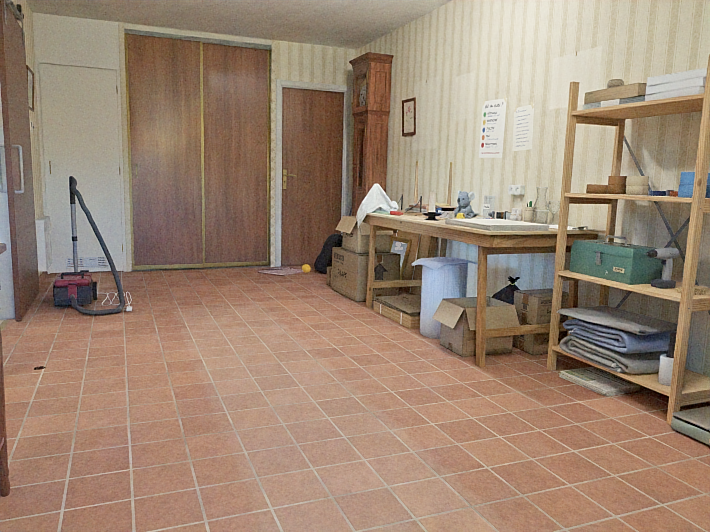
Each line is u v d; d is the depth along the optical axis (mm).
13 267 3892
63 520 1716
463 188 4716
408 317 4071
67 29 5582
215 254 6492
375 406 2645
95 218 5927
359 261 4830
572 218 3595
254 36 6176
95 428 2340
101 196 5917
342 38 6162
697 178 2366
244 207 6533
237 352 3403
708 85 2308
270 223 6630
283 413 2539
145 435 2289
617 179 3045
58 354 3277
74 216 4678
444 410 2620
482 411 2620
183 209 6251
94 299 4688
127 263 6106
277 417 2495
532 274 3962
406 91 5578
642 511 1845
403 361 3316
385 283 4716
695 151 2817
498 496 1911
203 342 3589
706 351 2799
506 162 4185
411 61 5464
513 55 4072
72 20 5586
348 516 1775
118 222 6014
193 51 6047
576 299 3466
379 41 6103
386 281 4719
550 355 3215
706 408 2523
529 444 2300
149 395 2705
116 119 5860
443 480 2005
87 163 5823
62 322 3978
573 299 3458
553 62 3704
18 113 4139
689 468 2137
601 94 2891
